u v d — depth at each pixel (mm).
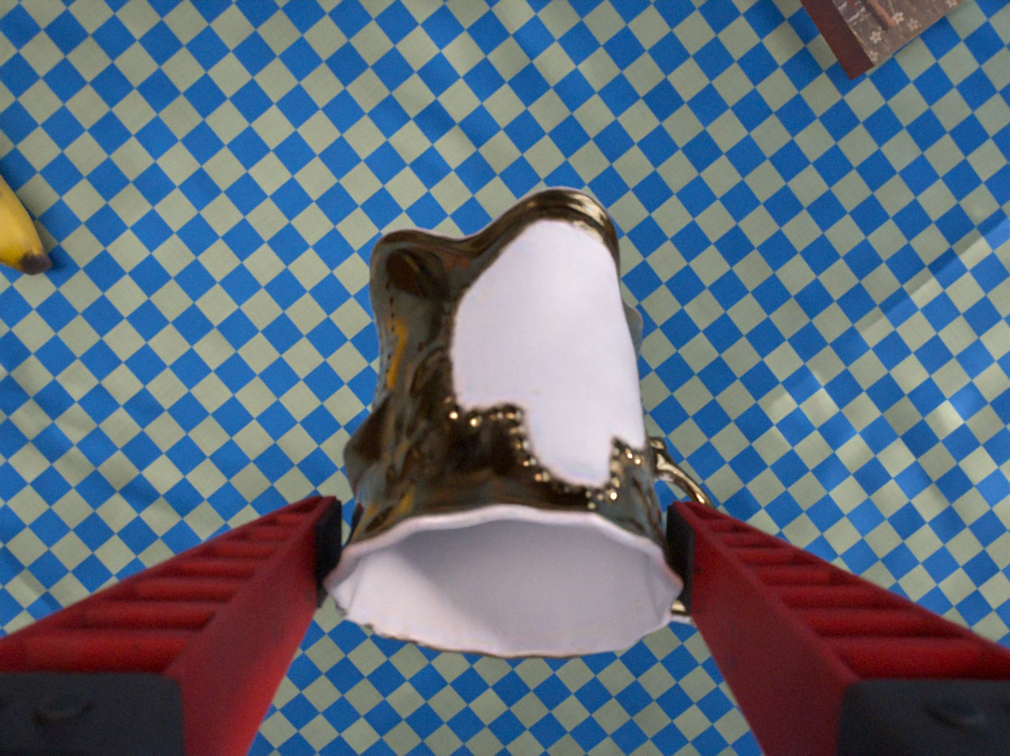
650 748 427
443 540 160
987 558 421
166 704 69
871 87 390
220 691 82
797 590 98
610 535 112
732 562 108
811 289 401
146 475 401
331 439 402
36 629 81
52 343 392
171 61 378
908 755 63
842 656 82
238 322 394
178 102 380
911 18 365
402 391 134
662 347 402
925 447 413
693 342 402
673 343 402
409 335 142
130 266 389
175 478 402
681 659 422
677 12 383
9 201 363
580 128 388
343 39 379
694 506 141
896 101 391
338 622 413
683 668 423
